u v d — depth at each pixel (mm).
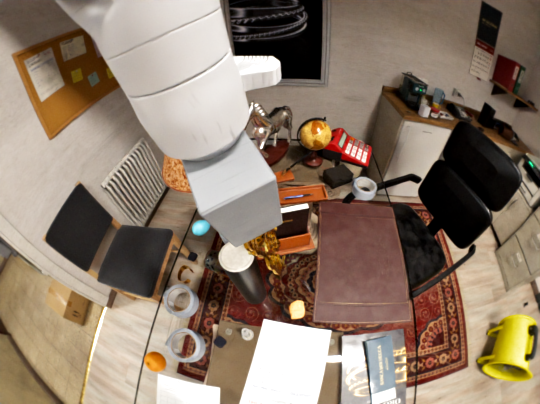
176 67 75
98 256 1149
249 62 144
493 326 779
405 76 1260
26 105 467
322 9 1128
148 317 1175
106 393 659
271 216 176
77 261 775
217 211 127
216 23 74
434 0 771
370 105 1696
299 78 1615
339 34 1271
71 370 683
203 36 72
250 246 293
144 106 89
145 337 1065
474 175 674
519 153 1046
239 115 123
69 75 706
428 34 1041
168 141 111
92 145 1068
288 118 1001
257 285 480
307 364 456
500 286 988
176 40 65
